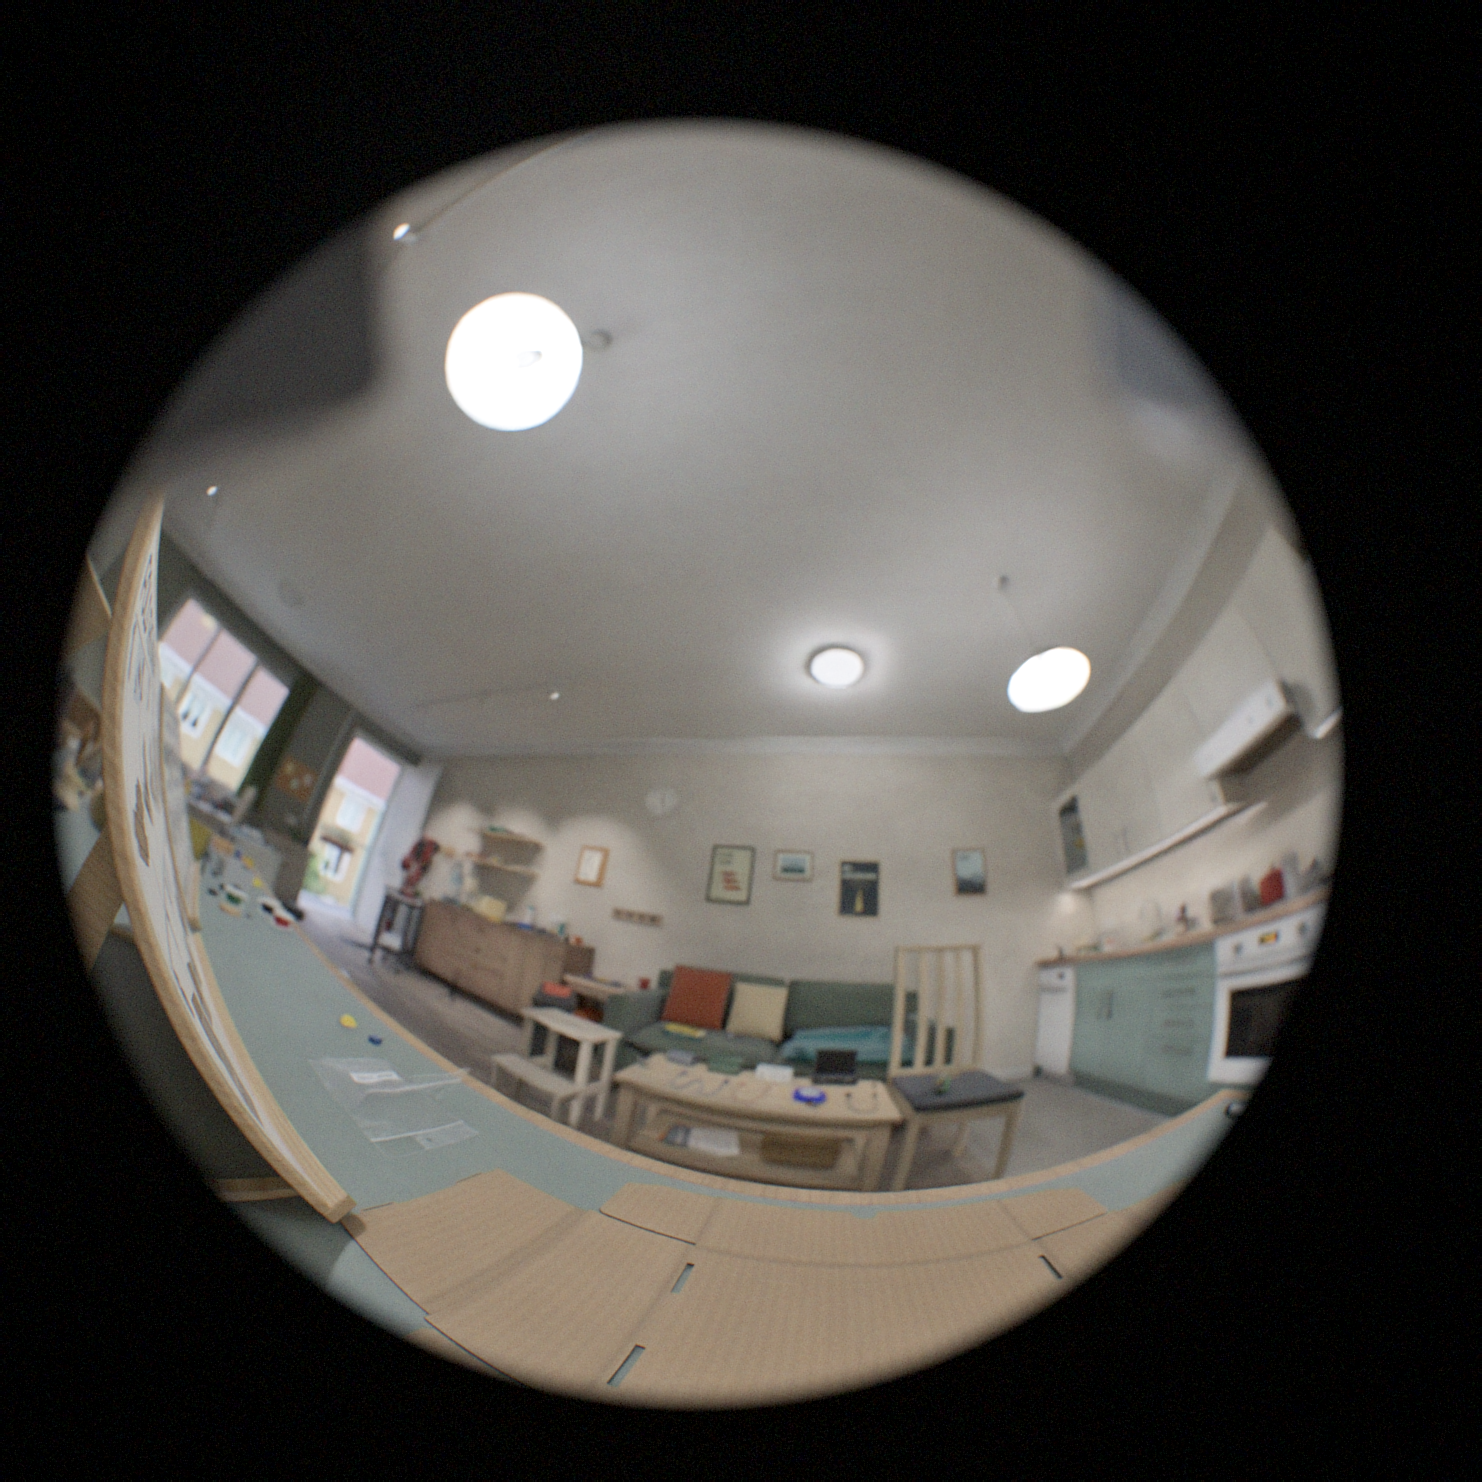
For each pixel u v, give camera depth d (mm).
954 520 1327
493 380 648
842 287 581
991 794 2603
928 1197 143
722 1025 2188
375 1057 240
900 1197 154
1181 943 651
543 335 558
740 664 2561
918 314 586
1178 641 1019
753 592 2006
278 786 2740
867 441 1136
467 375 594
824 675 2384
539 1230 106
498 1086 1186
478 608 2333
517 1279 60
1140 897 1349
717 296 698
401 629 2568
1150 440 468
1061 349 422
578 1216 131
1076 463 805
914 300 540
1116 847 1443
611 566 1964
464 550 1878
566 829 3567
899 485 1271
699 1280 84
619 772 3715
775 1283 80
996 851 2392
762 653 2431
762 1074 1224
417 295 497
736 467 1373
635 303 733
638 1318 50
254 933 324
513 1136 214
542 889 3321
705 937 2758
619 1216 140
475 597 2238
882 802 2873
